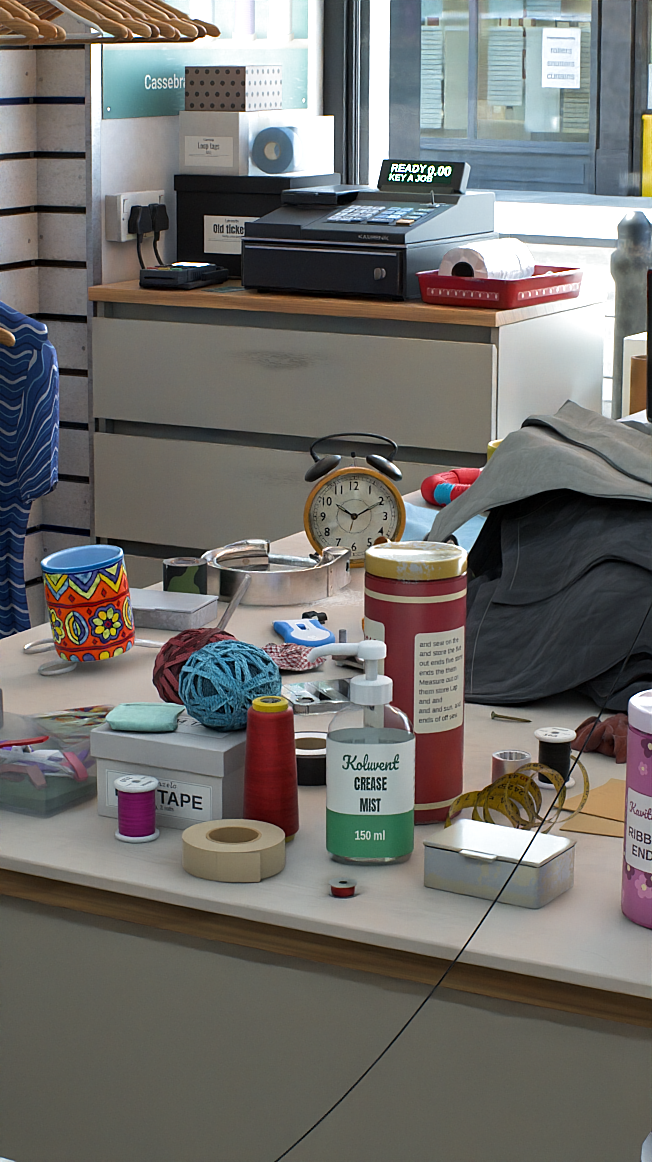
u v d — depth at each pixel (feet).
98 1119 6.180
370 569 6.199
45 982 6.171
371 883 5.851
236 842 6.026
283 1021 5.836
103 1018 6.103
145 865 5.964
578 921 5.601
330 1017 5.768
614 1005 5.334
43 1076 6.240
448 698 6.235
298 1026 5.818
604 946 5.444
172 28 12.836
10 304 14.292
